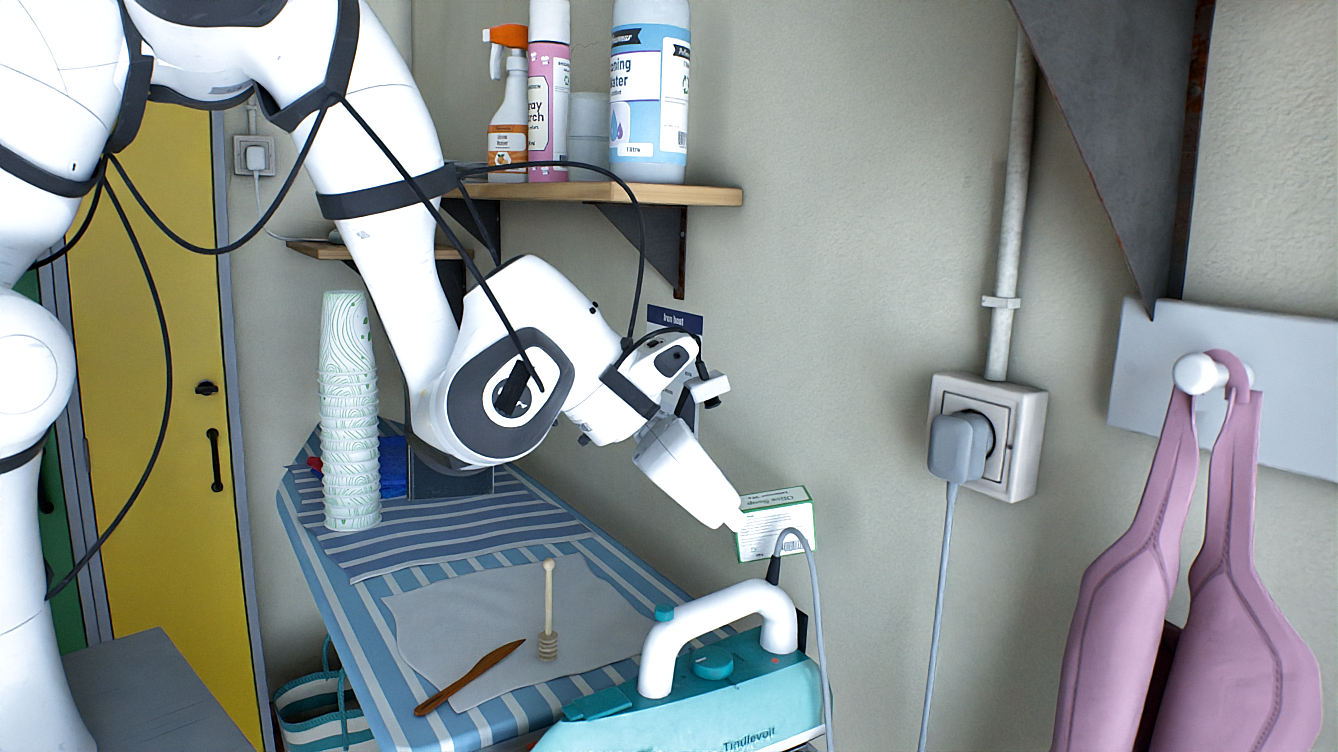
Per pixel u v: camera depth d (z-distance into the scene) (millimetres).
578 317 662
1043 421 584
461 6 1559
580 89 1166
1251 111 448
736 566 929
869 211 716
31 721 536
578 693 763
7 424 450
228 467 1420
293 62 592
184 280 1329
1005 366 601
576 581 988
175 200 1299
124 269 1274
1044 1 377
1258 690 420
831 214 756
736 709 665
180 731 632
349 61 590
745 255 870
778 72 804
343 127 591
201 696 683
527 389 617
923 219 667
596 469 1219
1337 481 414
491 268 1533
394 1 1821
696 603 676
